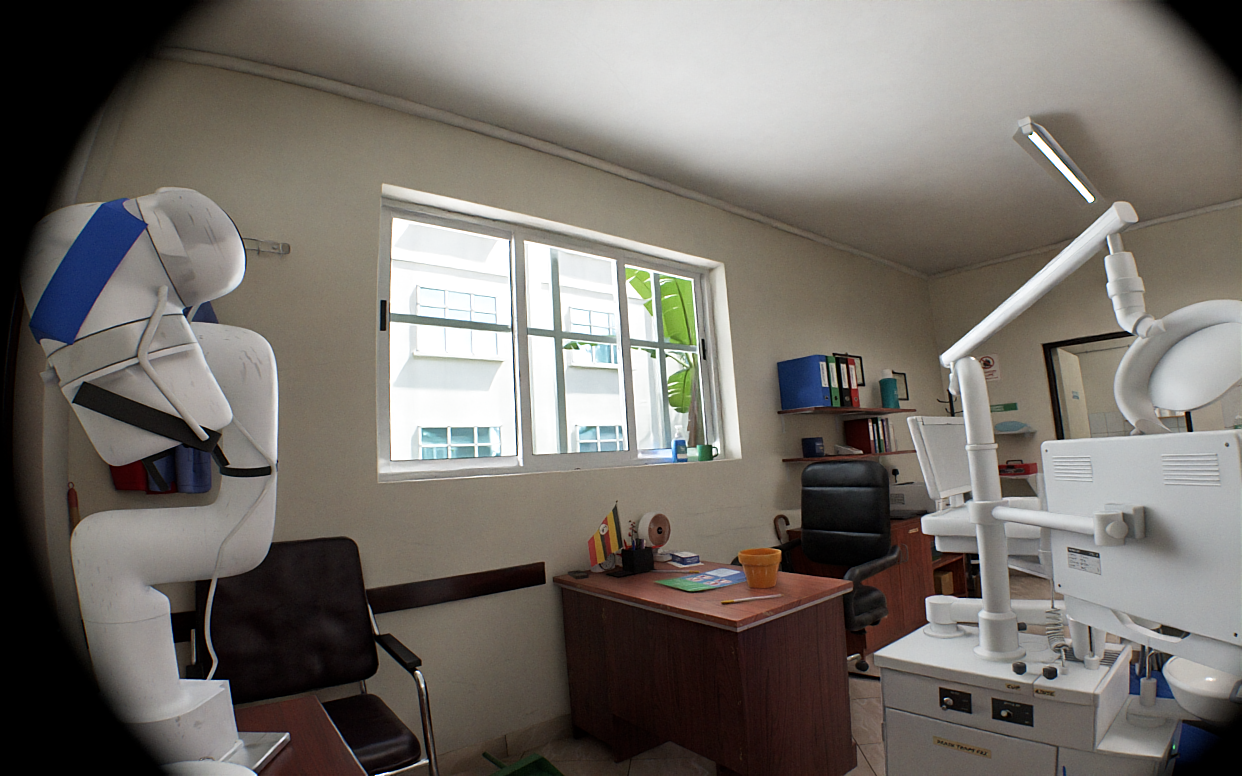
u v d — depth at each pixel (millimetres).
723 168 2844
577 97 2180
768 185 3057
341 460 1827
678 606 1702
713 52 1952
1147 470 713
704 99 2245
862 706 2285
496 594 2097
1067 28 1780
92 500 1360
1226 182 2976
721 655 1583
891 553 2457
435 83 2008
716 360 3223
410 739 1347
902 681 1031
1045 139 2534
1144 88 2112
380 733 1356
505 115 2264
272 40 1644
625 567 2256
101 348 249
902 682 1031
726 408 3158
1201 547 625
